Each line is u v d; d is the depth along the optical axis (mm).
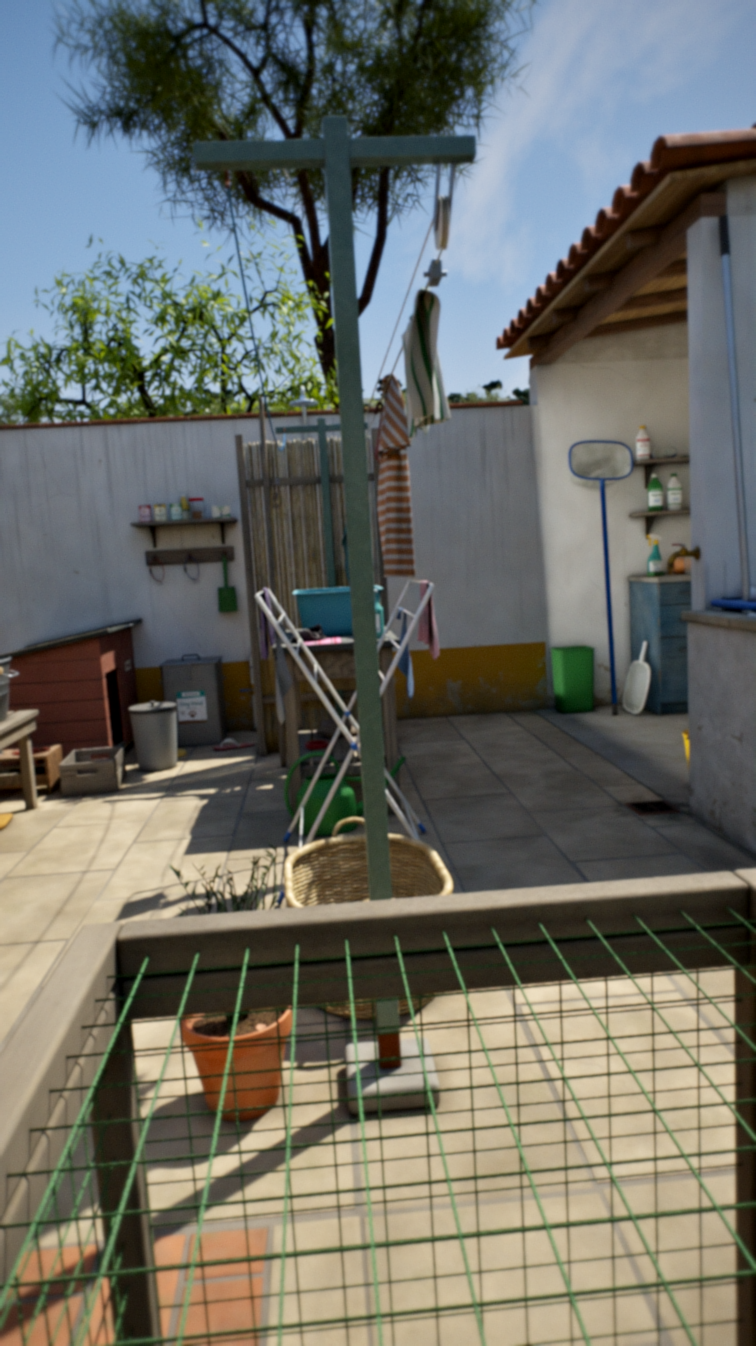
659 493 5573
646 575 5795
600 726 5195
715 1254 1305
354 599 1621
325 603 3799
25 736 4013
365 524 1606
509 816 3528
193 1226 1424
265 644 3005
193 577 5585
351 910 451
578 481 5686
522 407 5602
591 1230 1364
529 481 5663
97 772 4450
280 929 440
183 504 5456
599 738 4870
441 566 5690
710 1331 1178
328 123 1517
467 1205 1436
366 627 1629
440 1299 1253
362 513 1603
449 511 5650
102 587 5552
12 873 3187
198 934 438
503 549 5706
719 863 2886
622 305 4717
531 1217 1398
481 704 5822
